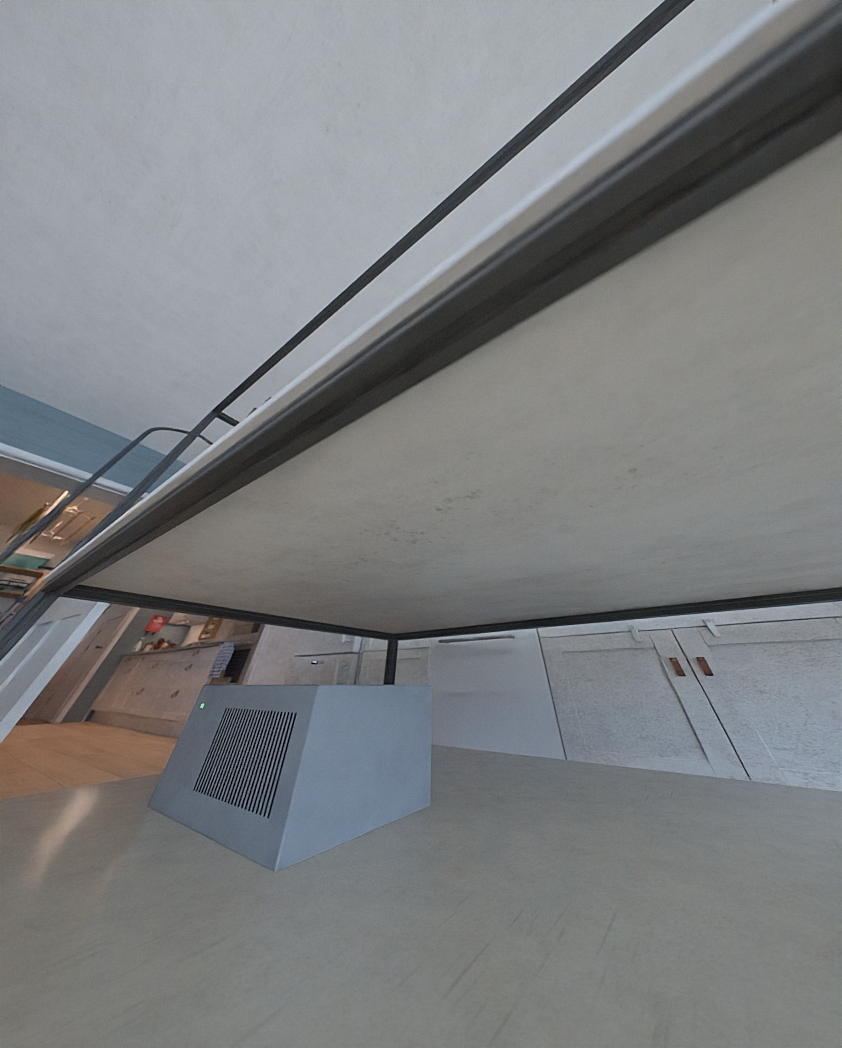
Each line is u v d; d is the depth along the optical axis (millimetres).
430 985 235
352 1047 195
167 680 3089
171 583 793
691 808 567
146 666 3563
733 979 239
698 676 1038
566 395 277
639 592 875
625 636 1215
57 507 252
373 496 426
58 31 931
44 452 2055
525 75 998
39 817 531
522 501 438
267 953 263
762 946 269
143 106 1051
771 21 121
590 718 1132
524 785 696
